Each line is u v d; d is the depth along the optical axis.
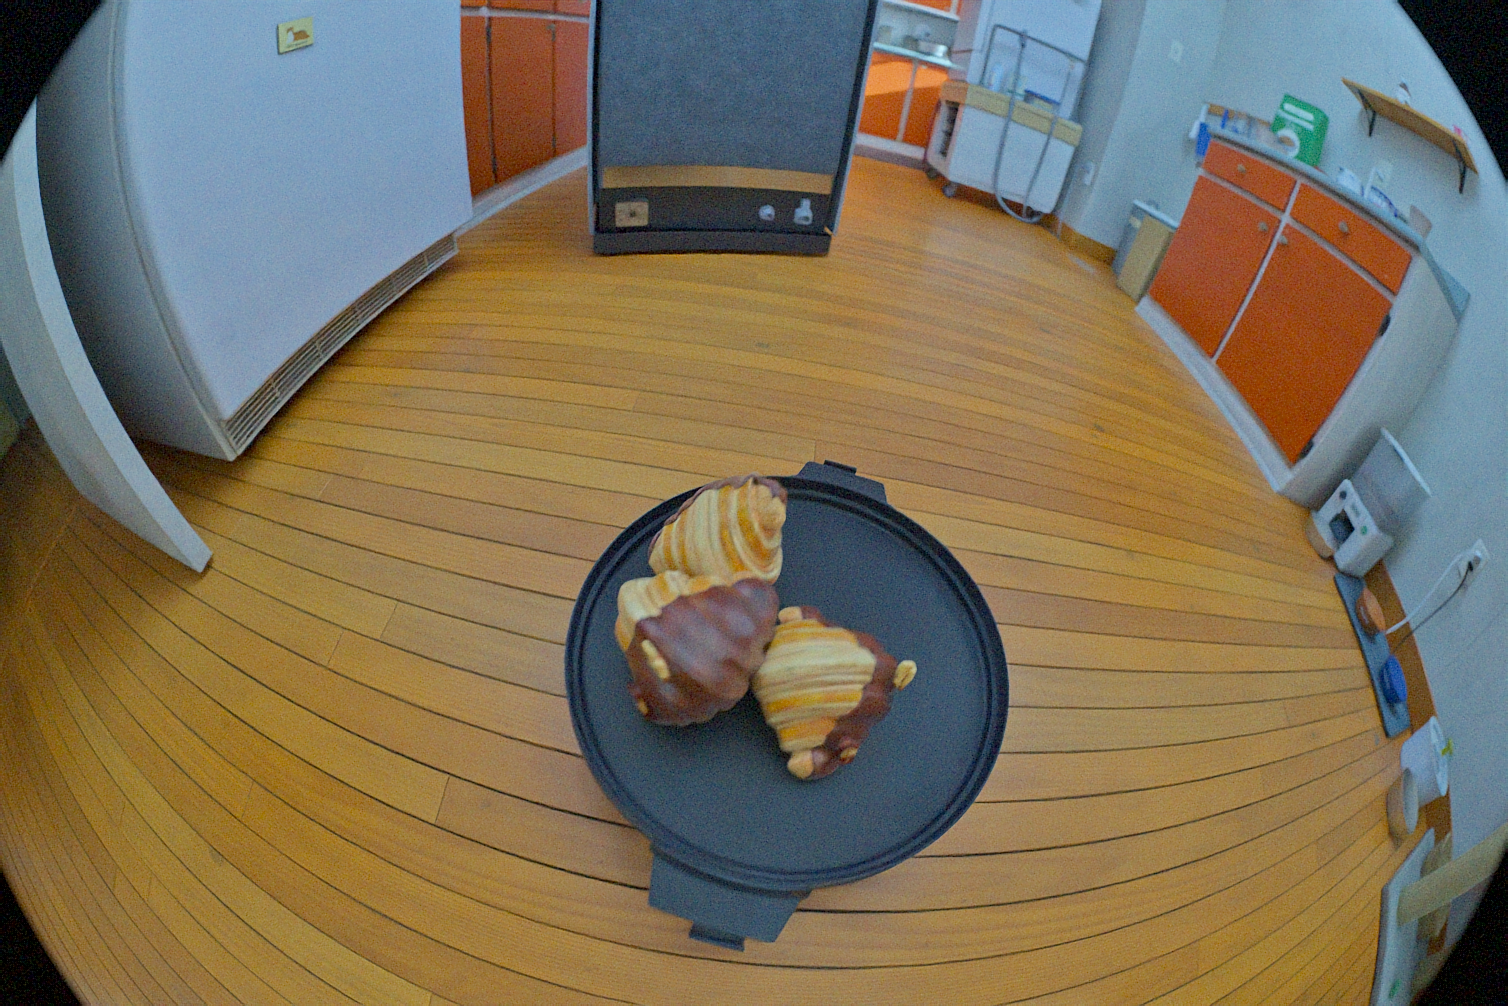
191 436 0.480
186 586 0.397
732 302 0.945
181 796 0.240
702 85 0.798
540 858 0.330
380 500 0.542
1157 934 0.280
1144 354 1.176
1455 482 0.327
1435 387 0.379
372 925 0.250
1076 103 1.520
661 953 0.293
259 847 0.253
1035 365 0.956
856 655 0.283
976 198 2.263
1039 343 1.040
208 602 0.395
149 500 0.307
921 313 1.027
